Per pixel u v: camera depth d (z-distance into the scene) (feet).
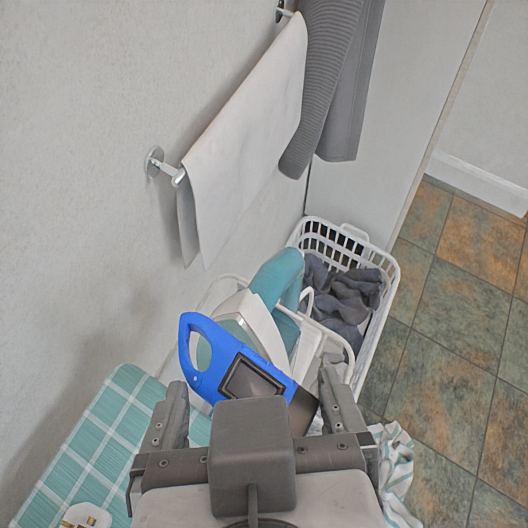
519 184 5.917
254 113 2.250
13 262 1.438
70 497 1.648
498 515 4.301
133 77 1.649
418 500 4.342
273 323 1.269
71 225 1.632
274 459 0.478
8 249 1.399
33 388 1.780
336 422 0.706
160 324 2.722
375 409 4.774
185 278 2.821
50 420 1.980
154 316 2.598
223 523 0.486
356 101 3.201
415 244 5.886
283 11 2.575
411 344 5.167
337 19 2.630
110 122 1.623
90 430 1.769
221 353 0.888
